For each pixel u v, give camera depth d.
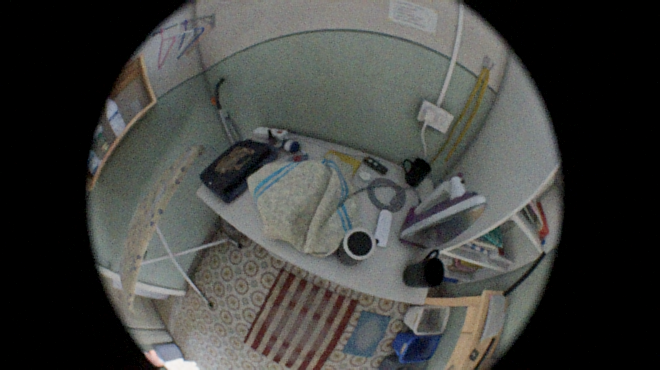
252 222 0.395
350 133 0.558
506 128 0.100
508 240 0.275
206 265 0.922
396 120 0.419
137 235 0.199
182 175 0.449
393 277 0.310
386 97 0.366
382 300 0.854
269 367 0.442
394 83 0.311
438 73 0.200
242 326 0.662
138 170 0.260
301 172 0.367
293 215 0.302
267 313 0.771
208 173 0.435
